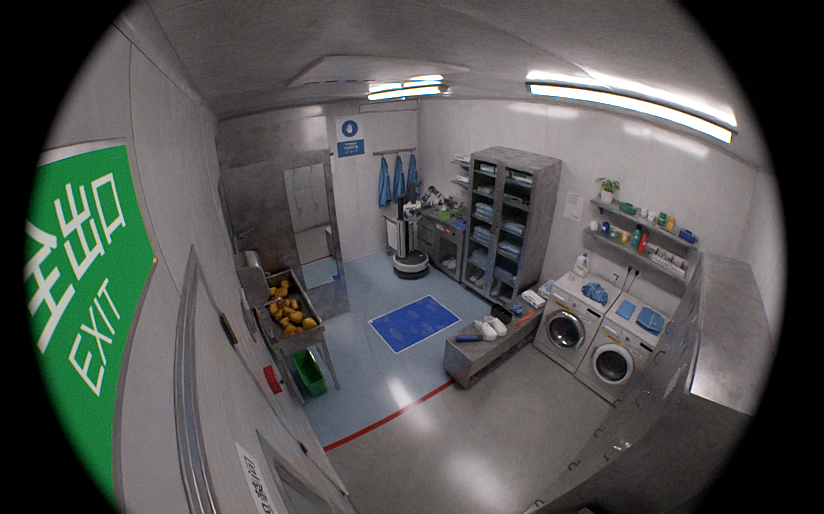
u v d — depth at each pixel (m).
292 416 1.355
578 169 2.390
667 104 0.676
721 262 0.892
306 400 2.351
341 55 0.751
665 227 1.700
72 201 0.075
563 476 1.350
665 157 1.554
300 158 2.400
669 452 0.441
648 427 0.540
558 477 1.555
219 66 0.534
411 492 1.619
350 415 2.238
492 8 0.344
